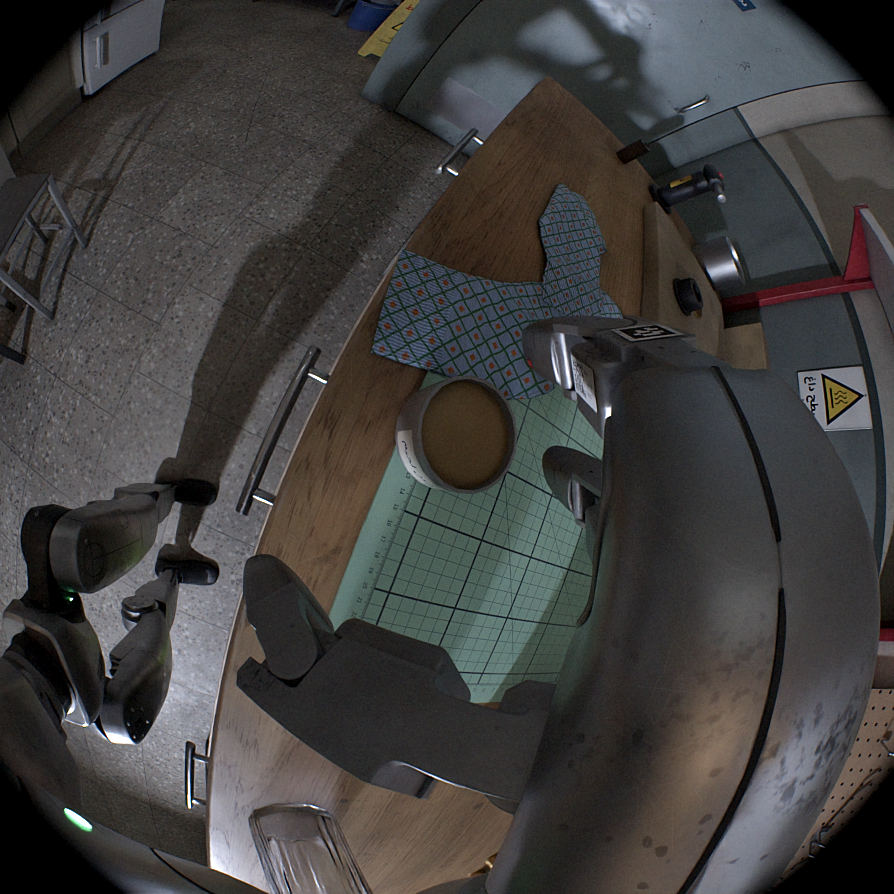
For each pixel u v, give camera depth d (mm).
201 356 810
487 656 230
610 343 73
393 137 1105
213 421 831
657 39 355
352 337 210
